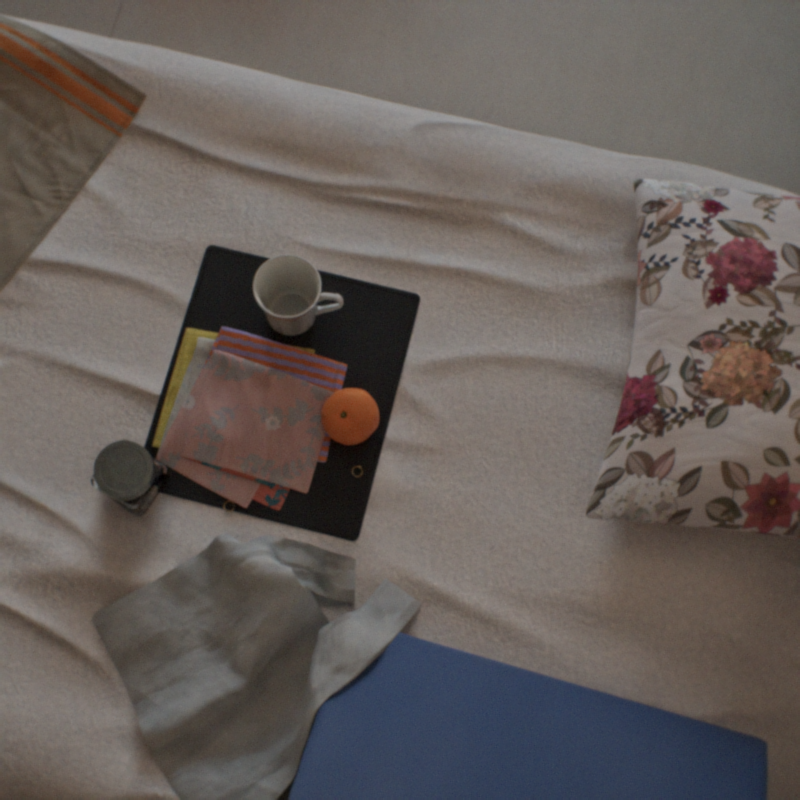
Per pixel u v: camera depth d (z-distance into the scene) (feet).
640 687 4.791
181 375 5.144
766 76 8.091
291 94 5.445
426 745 4.497
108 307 5.259
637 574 4.929
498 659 4.876
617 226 5.345
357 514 5.021
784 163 7.926
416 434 5.116
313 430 5.094
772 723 4.832
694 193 5.068
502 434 5.119
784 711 4.857
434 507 5.035
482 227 5.345
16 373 5.179
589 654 4.870
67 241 5.338
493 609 4.928
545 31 8.171
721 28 8.184
